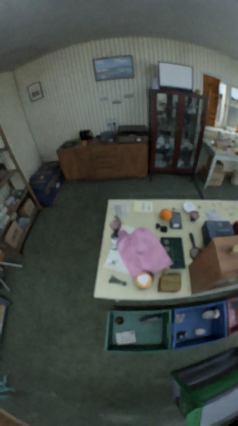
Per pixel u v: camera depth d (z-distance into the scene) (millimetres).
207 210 902
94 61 1215
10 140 1659
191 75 1089
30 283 1368
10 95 1353
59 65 1236
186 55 943
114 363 762
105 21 477
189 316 971
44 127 2056
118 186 2363
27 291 1297
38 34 456
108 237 859
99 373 685
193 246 729
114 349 746
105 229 902
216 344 676
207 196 1996
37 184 1977
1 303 1077
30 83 1404
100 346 897
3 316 974
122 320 1051
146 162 2009
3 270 1290
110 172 2199
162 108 1523
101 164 2102
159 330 941
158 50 990
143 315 1069
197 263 557
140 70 1292
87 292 1291
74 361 776
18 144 1857
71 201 2242
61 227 1904
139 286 557
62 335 973
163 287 547
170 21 366
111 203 1052
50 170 2213
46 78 1383
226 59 724
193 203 963
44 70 1267
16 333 920
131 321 1044
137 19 430
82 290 1309
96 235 1762
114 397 459
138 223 905
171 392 414
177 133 1671
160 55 1050
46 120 1957
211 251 446
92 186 2441
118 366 735
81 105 1777
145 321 918
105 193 2277
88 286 1336
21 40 436
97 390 530
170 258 713
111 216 969
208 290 508
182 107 1374
